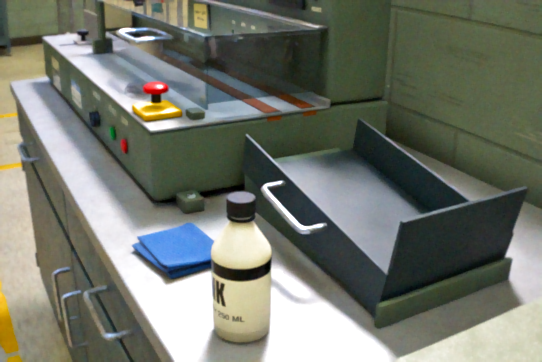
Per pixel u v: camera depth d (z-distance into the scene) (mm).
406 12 1178
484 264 722
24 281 2058
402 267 635
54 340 1762
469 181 1045
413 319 662
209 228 856
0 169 3031
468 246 681
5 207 2611
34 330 1801
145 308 669
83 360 1318
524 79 960
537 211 934
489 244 704
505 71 992
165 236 804
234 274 582
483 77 1038
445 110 1135
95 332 1070
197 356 595
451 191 802
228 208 581
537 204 981
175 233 813
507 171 1027
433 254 652
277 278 737
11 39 6369
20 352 1697
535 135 961
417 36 1164
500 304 690
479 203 649
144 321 661
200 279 730
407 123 1237
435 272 673
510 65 980
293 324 650
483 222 672
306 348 612
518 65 966
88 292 856
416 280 661
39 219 1597
